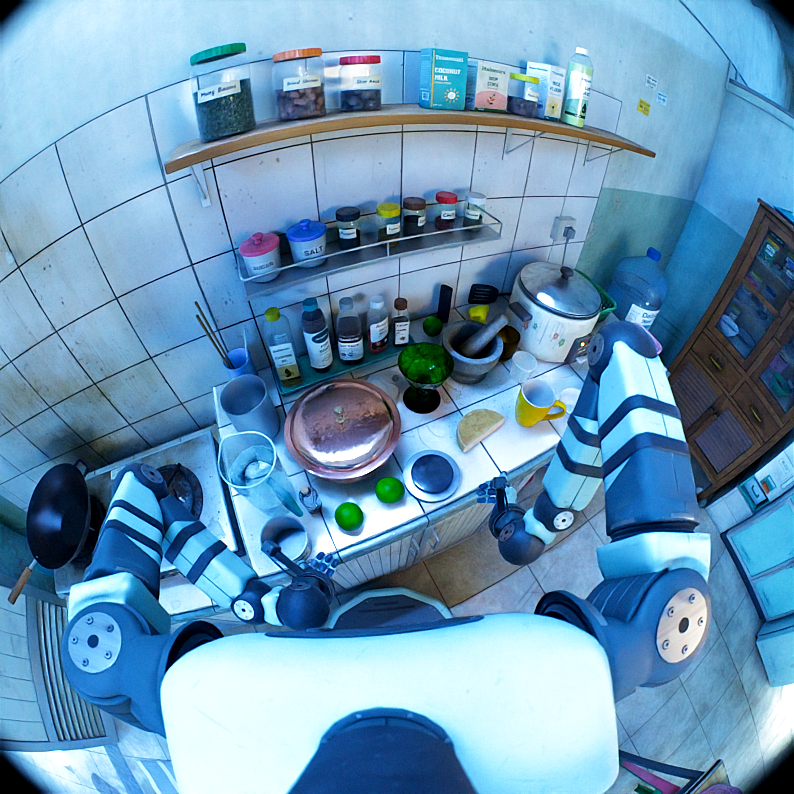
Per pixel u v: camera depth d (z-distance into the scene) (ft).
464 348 2.901
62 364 1.931
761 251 2.642
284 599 1.192
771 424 2.996
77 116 0.876
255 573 1.348
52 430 2.227
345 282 2.864
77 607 0.512
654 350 1.045
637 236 4.216
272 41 1.181
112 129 1.091
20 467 2.172
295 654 0.495
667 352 6.175
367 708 0.392
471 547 4.647
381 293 3.129
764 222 2.261
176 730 0.296
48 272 1.420
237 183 1.830
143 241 1.757
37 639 1.729
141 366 2.429
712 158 3.272
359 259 2.323
